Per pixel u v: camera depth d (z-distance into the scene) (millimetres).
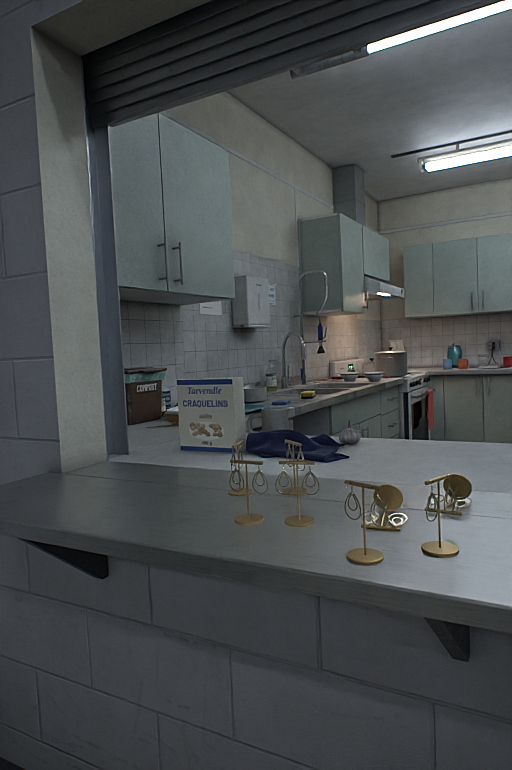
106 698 1295
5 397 1386
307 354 4170
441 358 5611
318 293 4009
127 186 1975
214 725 1142
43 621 1385
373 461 1277
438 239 5536
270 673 1064
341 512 899
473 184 5332
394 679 941
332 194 4660
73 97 1347
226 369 3159
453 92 3328
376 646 952
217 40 1221
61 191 1312
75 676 1342
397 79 3131
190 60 1270
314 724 1025
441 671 900
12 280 1337
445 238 5503
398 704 941
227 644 1109
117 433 1521
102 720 1308
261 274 3538
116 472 1288
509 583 611
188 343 2839
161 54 1297
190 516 916
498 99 3455
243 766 1114
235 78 1237
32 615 1404
